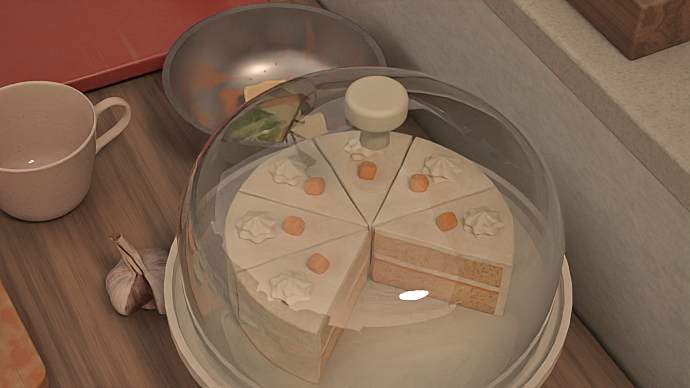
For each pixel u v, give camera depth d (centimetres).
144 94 107.1
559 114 84.9
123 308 87.7
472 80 94.9
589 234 86.5
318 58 105.9
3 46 107.6
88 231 95.7
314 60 106.1
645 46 79.3
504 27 87.9
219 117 103.6
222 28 104.0
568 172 86.3
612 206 82.6
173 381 85.9
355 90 69.8
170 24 110.2
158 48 107.8
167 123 104.6
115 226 96.1
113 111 105.5
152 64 107.5
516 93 89.4
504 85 90.6
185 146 102.6
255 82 106.2
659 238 78.7
